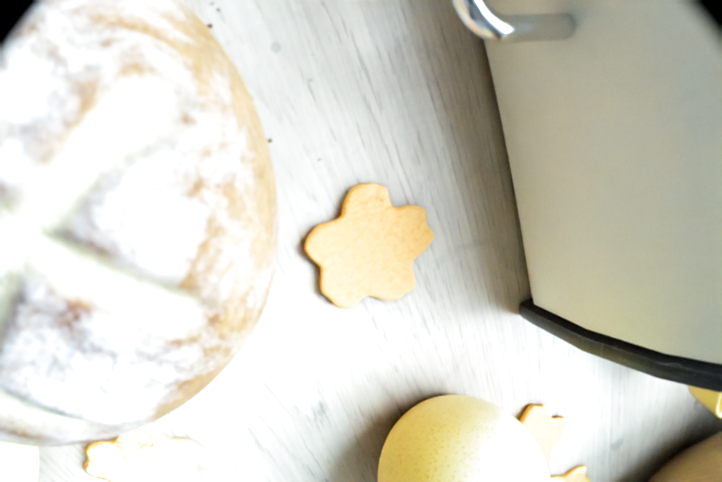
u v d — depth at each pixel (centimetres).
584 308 16.1
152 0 8.0
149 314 8.6
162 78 7.8
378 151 15.8
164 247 7.9
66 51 6.4
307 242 15.8
